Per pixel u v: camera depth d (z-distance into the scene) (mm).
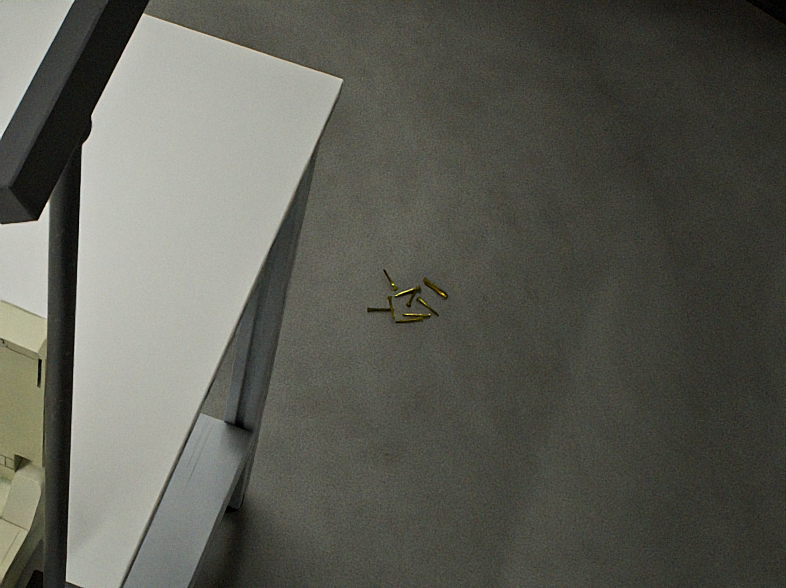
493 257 2860
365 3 3101
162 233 1814
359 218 2888
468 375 2756
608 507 2657
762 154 2974
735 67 3060
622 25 3096
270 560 2599
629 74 3045
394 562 2604
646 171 2950
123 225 1817
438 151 2956
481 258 2859
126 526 1659
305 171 1869
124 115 1883
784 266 2870
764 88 3040
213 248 1807
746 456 2705
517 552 2618
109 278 1786
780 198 2933
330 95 1903
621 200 2921
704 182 2943
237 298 1780
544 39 3076
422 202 2907
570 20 3098
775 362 2784
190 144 1867
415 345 2779
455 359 2769
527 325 2802
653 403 2743
